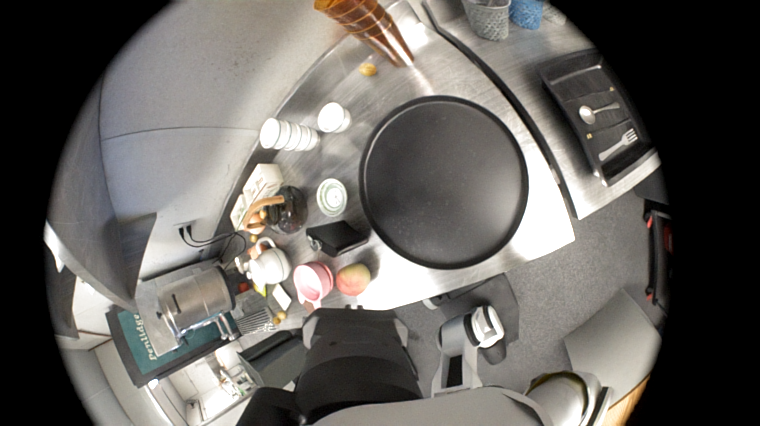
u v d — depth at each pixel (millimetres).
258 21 150
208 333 1158
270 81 325
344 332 143
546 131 227
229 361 4567
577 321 757
